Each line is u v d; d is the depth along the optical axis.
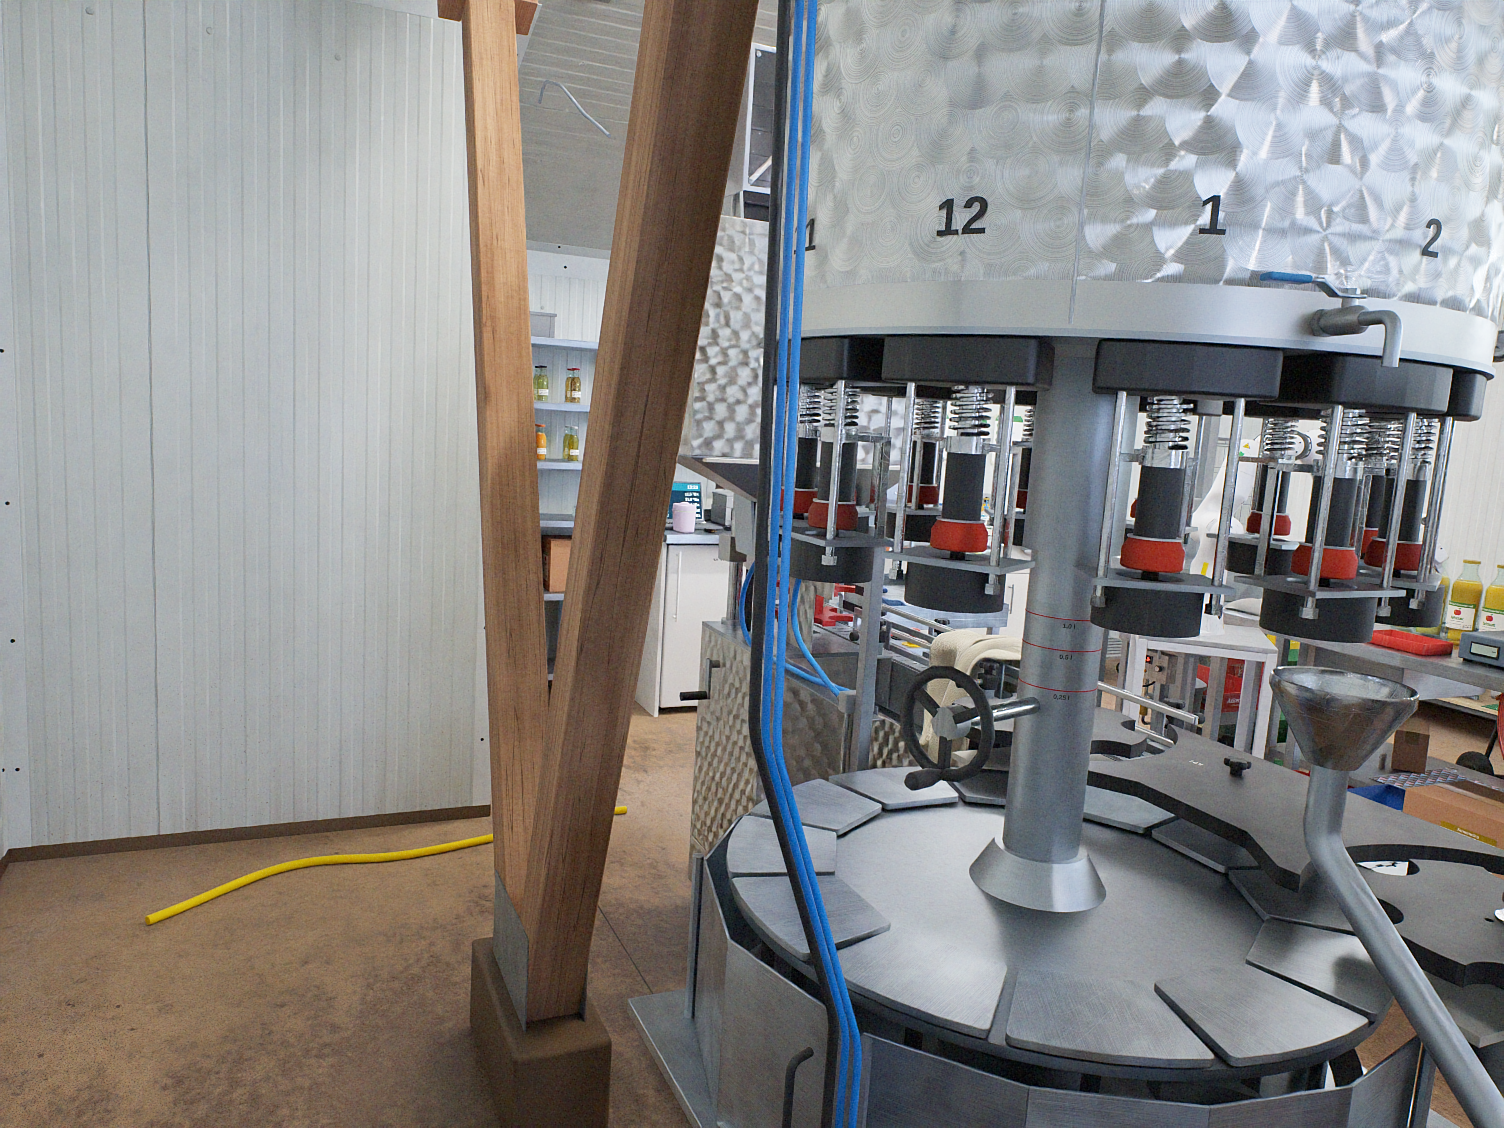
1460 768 4.306
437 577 3.595
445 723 3.685
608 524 1.683
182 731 3.349
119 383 3.134
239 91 3.143
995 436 6.480
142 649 3.266
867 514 1.544
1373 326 0.936
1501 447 3.511
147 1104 2.180
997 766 1.856
